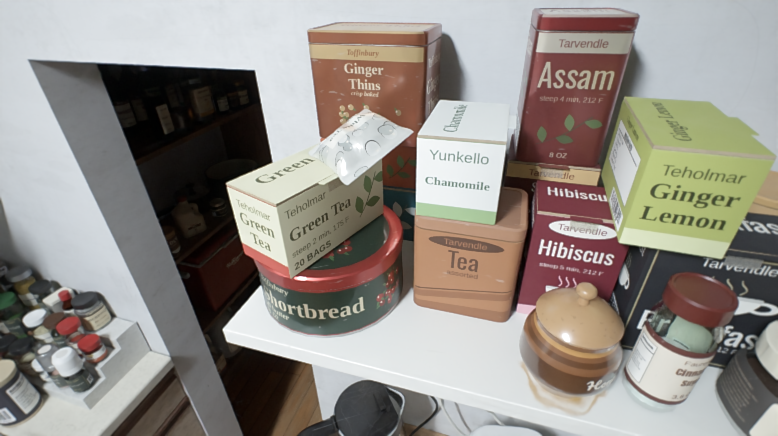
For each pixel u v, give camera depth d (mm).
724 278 296
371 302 372
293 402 1954
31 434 912
